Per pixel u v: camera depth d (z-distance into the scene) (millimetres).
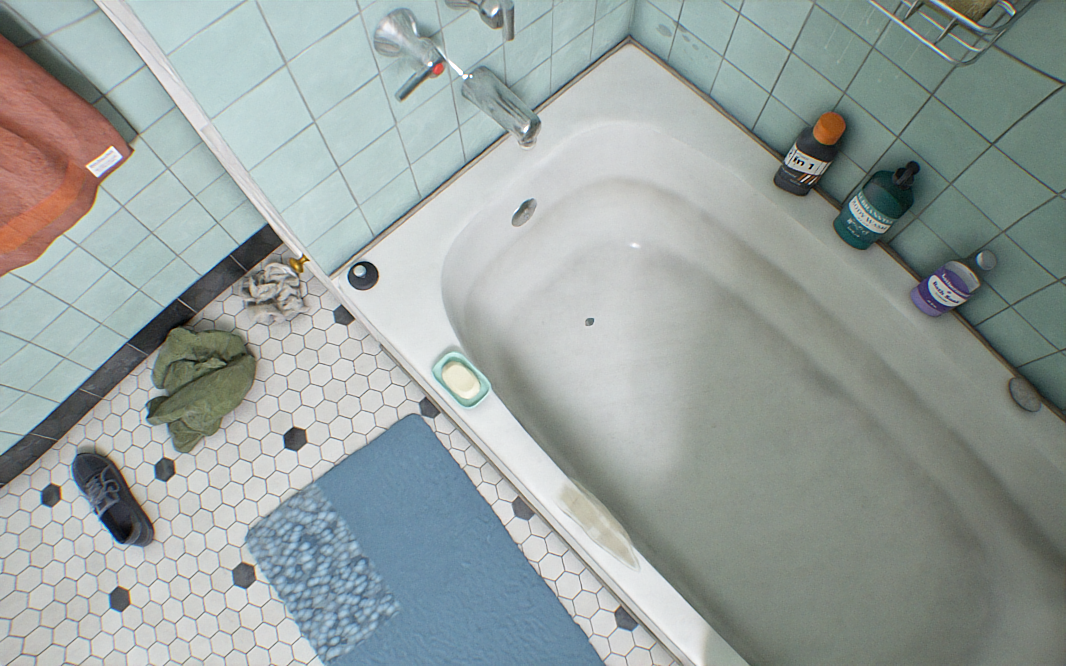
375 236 1108
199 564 1312
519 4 922
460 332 1135
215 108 666
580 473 1287
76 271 1101
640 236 1422
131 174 1051
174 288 1355
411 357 1047
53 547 1316
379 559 1316
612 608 1294
